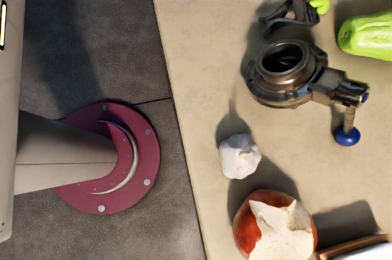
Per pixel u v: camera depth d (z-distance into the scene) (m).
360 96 0.253
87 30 1.142
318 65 0.296
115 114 1.053
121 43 1.140
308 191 0.348
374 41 0.328
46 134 0.461
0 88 0.254
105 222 1.045
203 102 0.358
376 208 0.348
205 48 0.368
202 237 0.343
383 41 0.324
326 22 0.379
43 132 0.454
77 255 1.026
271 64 0.330
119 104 1.059
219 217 0.340
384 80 0.371
